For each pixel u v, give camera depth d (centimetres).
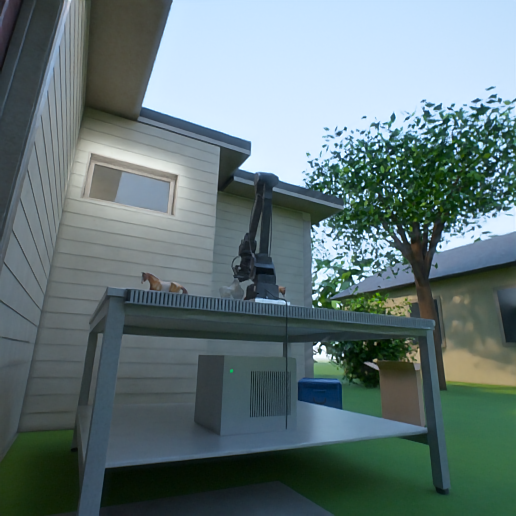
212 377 147.2
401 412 280.4
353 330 139.7
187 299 107.5
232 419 134.8
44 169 156.7
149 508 120.9
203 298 110.1
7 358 146.5
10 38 114.2
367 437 135.7
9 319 136.8
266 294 128.3
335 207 478.0
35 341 243.3
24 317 174.9
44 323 248.6
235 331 229.3
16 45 114.1
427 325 155.0
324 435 136.5
